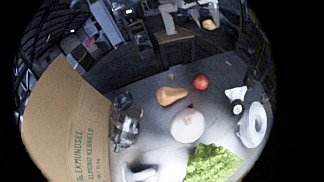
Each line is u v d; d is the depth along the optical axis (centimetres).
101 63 312.8
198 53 150.3
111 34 291.6
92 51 637.0
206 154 10.1
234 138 11.7
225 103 20.1
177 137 17.3
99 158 18.8
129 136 22.0
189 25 278.9
